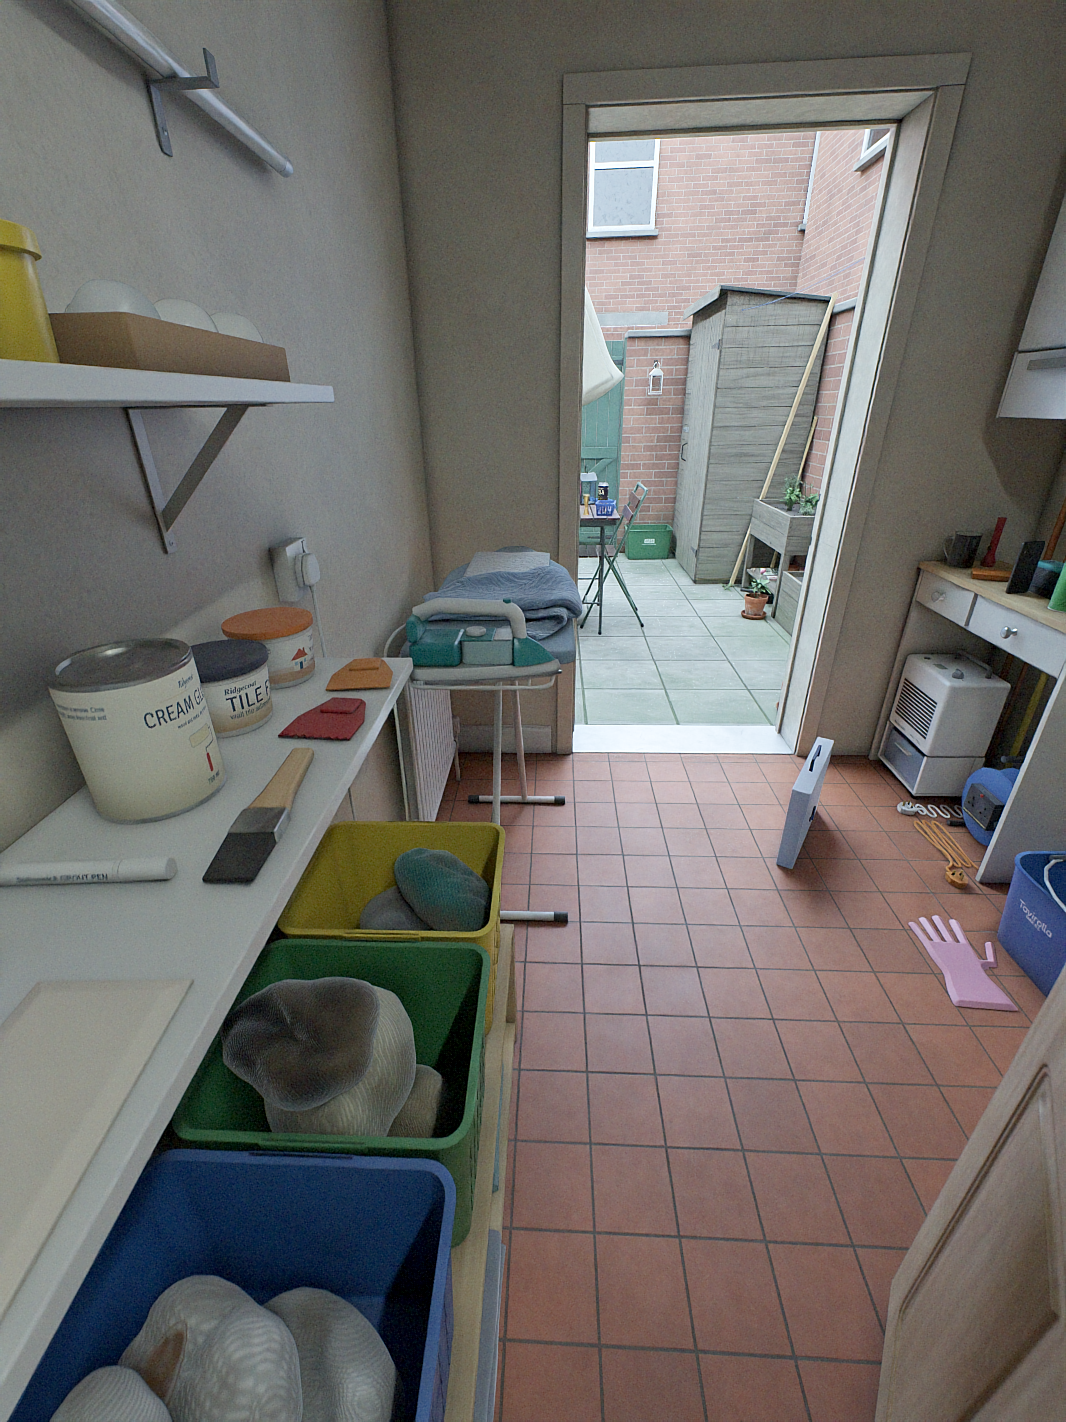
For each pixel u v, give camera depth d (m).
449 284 1.889
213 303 0.815
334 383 1.261
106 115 0.620
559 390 2.005
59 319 0.406
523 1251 1.084
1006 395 1.826
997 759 2.300
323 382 1.202
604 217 8.473
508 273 1.868
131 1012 0.360
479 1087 0.870
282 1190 0.674
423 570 2.127
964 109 1.650
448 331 1.945
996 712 2.073
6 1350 0.236
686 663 3.486
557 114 1.697
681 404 5.450
